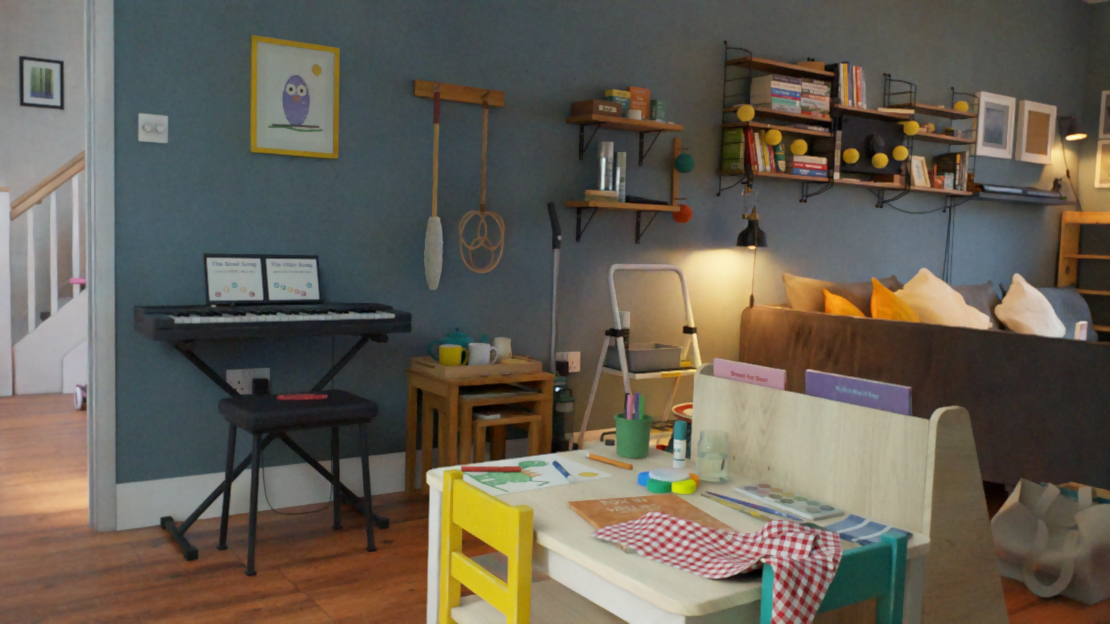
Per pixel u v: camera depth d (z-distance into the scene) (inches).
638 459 78.13
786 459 72.28
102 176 110.93
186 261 117.61
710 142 166.42
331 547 111.36
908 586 58.93
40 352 203.51
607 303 156.27
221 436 121.91
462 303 140.59
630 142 156.18
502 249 141.69
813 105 171.96
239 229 121.00
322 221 127.20
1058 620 96.44
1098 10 234.69
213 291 116.36
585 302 153.66
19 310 226.71
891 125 185.66
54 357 205.13
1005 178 220.75
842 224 188.71
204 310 110.97
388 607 94.12
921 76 199.29
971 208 213.87
